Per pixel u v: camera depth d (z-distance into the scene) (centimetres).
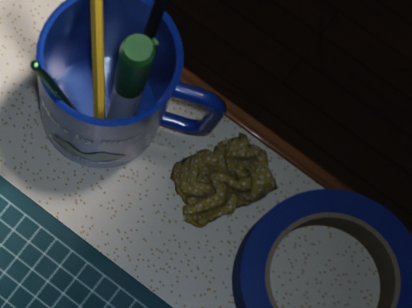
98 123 47.1
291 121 150.2
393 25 152.9
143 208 55.8
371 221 53.0
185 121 53.9
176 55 47.8
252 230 53.0
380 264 54.3
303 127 150.0
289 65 151.9
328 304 54.6
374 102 150.6
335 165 148.8
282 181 56.0
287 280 54.9
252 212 55.7
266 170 54.6
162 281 55.0
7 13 58.1
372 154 149.1
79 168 56.3
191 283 54.9
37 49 47.9
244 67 151.9
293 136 149.7
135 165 56.3
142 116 47.1
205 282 54.9
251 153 55.5
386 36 152.6
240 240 55.4
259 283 52.4
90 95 56.4
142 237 55.5
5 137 56.7
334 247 55.2
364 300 54.7
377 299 54.7
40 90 49.8
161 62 52.0
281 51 152.3
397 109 150.4
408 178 148.3
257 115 150.4
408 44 152.3
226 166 55.7
